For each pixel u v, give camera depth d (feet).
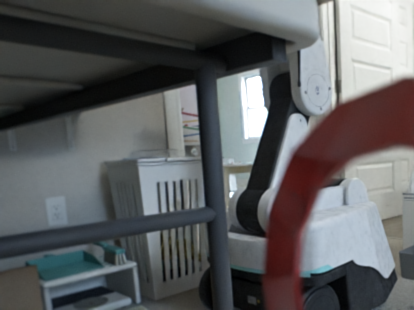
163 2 1.060
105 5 1.285
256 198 4.095
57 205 5.385
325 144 0.252
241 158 26.641
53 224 5.342
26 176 5.103
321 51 4.379
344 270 3.985
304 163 0.265
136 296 5.265
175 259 5.571
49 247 1.191
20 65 2.010
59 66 2.063
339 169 0.244
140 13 1.368
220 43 1.641
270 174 4.150
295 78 4.218
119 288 5.558
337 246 3.883
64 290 5.458
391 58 10.625
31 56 1.852
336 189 4.697
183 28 1.543
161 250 5.578
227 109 26.921
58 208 5.375
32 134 5.128
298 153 0.271
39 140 5.189
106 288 5.579
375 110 0.229
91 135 5.656
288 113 4.274
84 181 5.618
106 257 5.296
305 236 3.648
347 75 9.357
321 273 3.710
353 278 4.094
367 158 10.111
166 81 1.926
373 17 10.006
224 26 1.540
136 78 2.102
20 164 5.049
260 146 4.396
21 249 1.136
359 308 4.121
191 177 5.626
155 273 5.367
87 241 1.270
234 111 26.490
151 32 1.576
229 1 1.150
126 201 5.427
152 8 1.327
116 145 5.920
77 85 2.495
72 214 5.525
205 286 4.625
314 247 3.645
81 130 5.556
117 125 5.916
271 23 1.290
